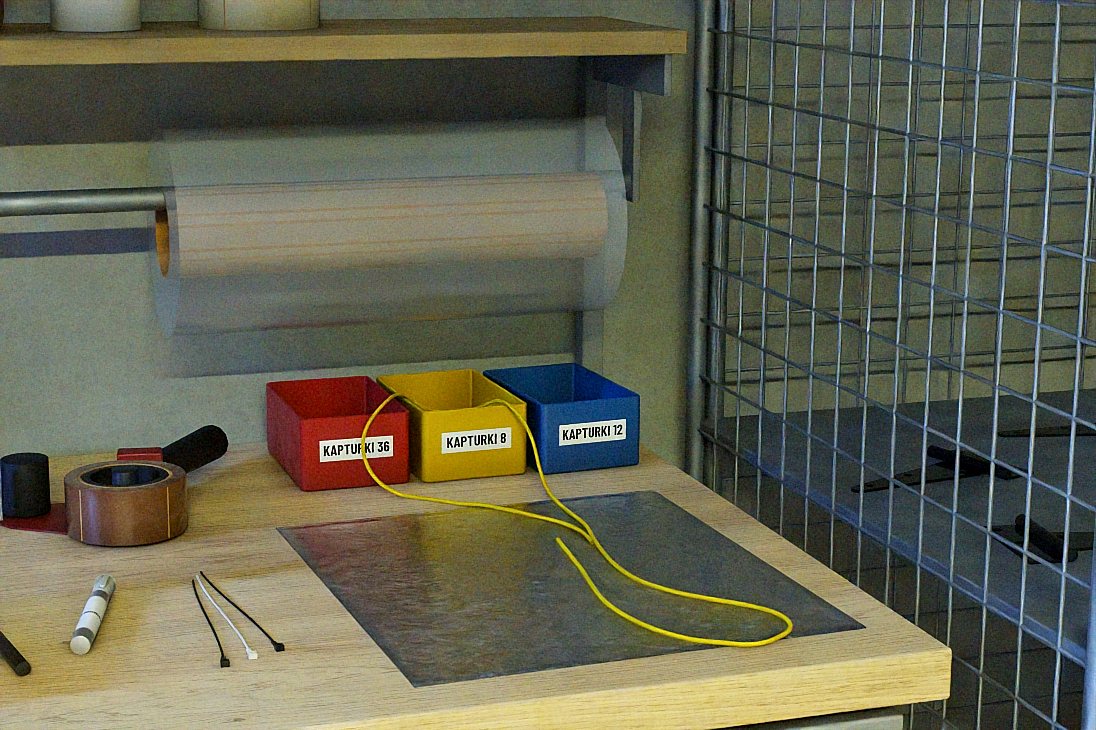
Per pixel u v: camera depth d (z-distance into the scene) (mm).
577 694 1469
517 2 2145
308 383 2095
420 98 2133
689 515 1892
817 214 1932
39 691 1464
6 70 1995
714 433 2189
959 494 1966
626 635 1585
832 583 1709
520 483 1990
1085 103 2389
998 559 1774
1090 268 2361
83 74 2019
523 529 1846
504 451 2006
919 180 2340
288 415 1986
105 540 1780
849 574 2343
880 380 2378
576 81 2184
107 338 2080
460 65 2139
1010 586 1705
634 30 1936
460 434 1986
